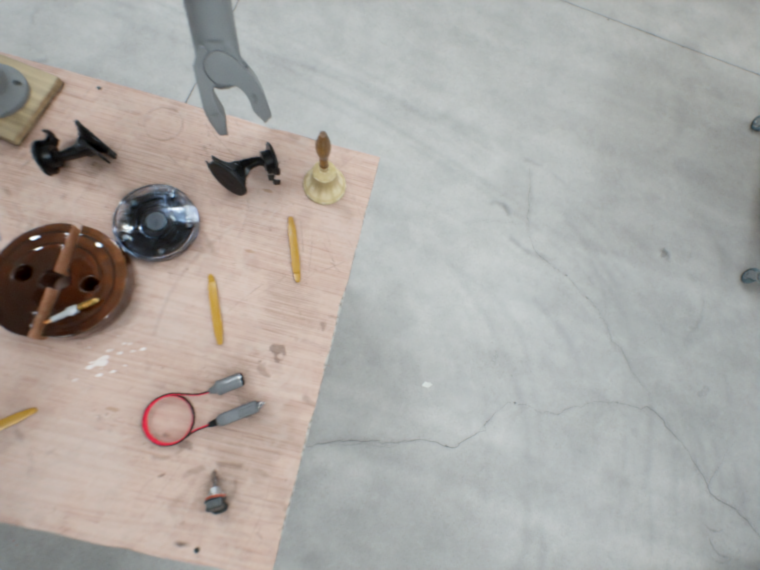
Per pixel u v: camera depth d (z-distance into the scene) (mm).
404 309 1581
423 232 1664
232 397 667
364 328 1546
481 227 1699
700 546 1504
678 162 1892
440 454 1473
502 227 1711
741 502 1560
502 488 1471
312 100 1745
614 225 1775
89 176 724
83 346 659
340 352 1515
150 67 1692
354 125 1741
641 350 1656
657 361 1653
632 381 1621
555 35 1981
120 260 659
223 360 679
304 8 1848
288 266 728
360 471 1429
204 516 624
